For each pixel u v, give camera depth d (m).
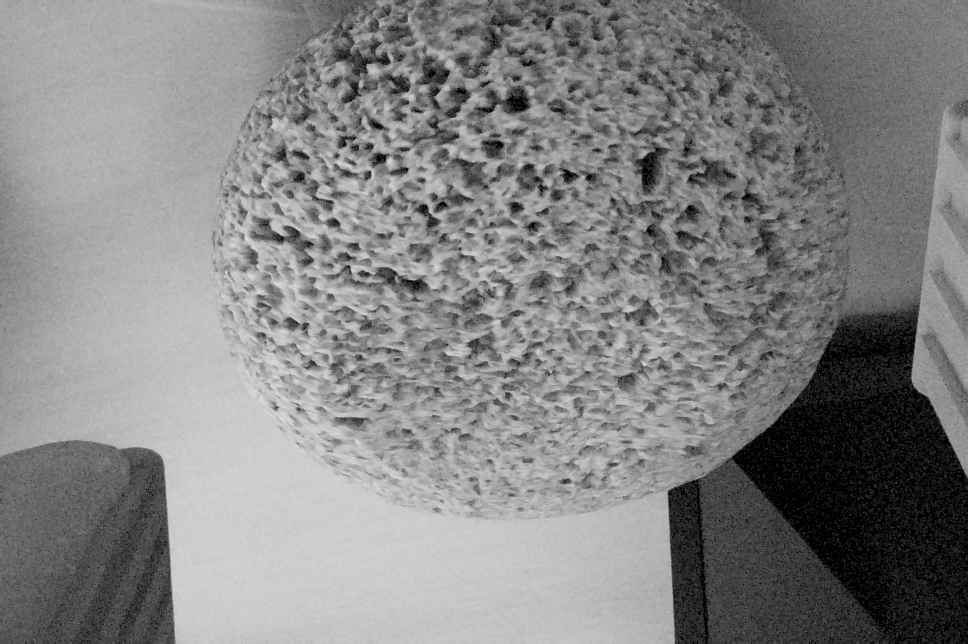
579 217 0.200
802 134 0.211
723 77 0.204
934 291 0.117
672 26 0.204
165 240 0.268
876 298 0.273
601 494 0.233
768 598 0.241
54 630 0.109
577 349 0.212
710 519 0.251
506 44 0.199
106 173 0.258
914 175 0.254
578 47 0.199
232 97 0.247
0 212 0.265
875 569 0.240
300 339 0.210
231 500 0.318
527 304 0.207
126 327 0.283
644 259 0.204
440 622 0.346
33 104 0.249
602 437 0.223
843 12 0.232
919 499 0.246
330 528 0.323
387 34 0.204
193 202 0.262
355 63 0.204
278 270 0.207
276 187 0.206
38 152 0.256
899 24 0.234
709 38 0.206
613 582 0.334
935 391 0.117
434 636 0.350
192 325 0.283
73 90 0.247
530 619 0.344
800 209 0.211
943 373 0.116
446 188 0.198
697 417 0.221
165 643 0.130
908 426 0.254
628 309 0.208
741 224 0.206
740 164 0.204
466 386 0.215
